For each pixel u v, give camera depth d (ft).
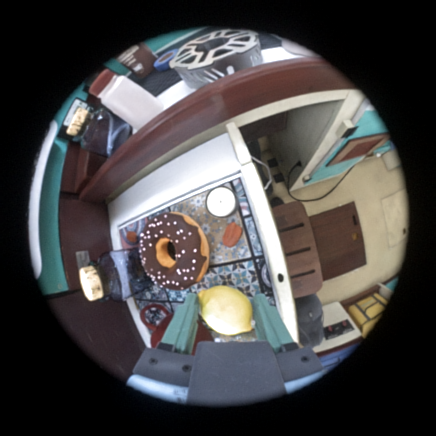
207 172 0.578
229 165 0.544
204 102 0.375
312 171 1.695
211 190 0.520
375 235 2.057
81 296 0.495
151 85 0.616
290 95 0.379
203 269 0.473
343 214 2.431
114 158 0.501
